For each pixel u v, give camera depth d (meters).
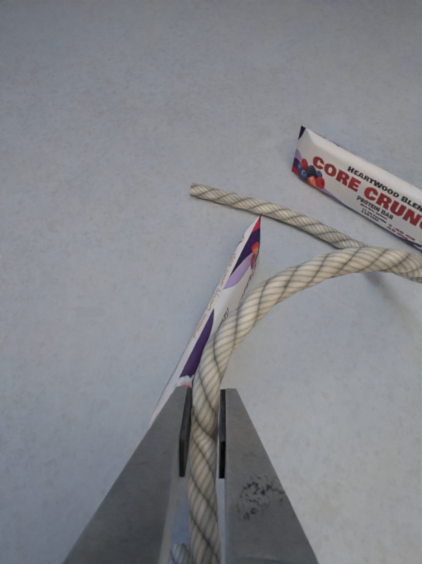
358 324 0.268
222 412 0.150
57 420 0.242
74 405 0.246
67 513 0.218
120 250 0.300
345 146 0.347
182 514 0.217
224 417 0.147
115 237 0.305
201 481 0.150
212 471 0.154
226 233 0.305
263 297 0.157
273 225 0.308
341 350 0.260
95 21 0.448
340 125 0.360
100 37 0.432
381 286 0.281
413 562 0.205
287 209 0.302
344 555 0.207
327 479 0.224
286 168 0.336
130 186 0.330
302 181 0.329
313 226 0.295
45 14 0.457
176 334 0.267
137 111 0.374
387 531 0.211
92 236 0.306
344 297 0.278
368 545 0.209
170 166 0.339
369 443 0.232
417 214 0.270
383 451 0.230
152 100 0.381
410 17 0.441
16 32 0.440
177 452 0.131
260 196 0.322
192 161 0.342
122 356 0.260
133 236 0.306
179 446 0.136
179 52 0.417
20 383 0.253
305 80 0.391
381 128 0.357
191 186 0.315
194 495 0.148
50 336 0.268
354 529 0.212
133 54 0.416
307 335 0.265
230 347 0.156
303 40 0.423
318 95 0.380
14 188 0.331
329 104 0.374
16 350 0.264
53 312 0.276
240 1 0.462
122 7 0.460
